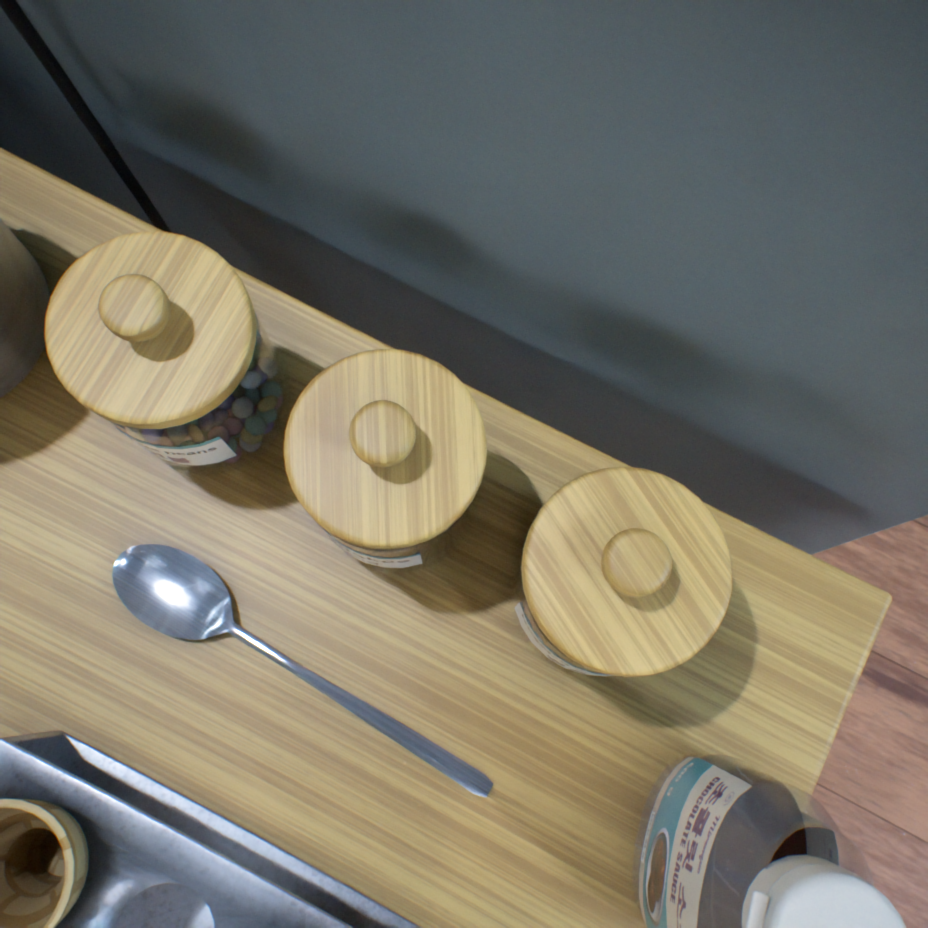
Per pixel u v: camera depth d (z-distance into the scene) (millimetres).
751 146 314
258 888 413
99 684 493
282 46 399
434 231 486
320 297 677
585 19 298
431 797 484
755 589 506
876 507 541
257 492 513
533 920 474
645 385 536
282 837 480
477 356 629
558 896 476
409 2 332
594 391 583
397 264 550
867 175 302
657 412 565
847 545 1321
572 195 391
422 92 377
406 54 360
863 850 1246
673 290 423
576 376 575
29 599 501
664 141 332
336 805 483
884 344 384
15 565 504
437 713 492
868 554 1319
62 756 483
